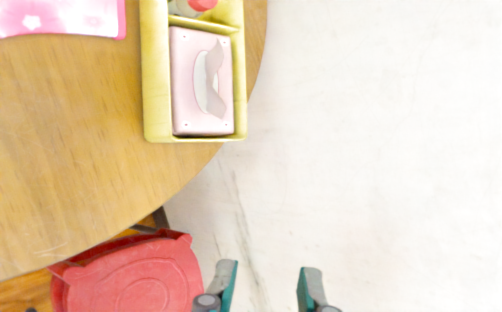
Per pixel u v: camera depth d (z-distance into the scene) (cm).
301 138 86.0
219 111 58.3
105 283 88.6
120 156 59.3
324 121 80.3
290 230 97.7
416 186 70.9
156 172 62.6
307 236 94.2
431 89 63.8
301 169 88.8
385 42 66.6
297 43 79.0
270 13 81.3
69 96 55.2
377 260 82.1
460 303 72.1
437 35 60.7
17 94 51.5
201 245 130.1
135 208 60.5
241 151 101.2
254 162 99.1
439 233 70.6
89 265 86.4
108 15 56.3
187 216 130.5
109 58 58.5
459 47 59.1
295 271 101.3
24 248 51.7
